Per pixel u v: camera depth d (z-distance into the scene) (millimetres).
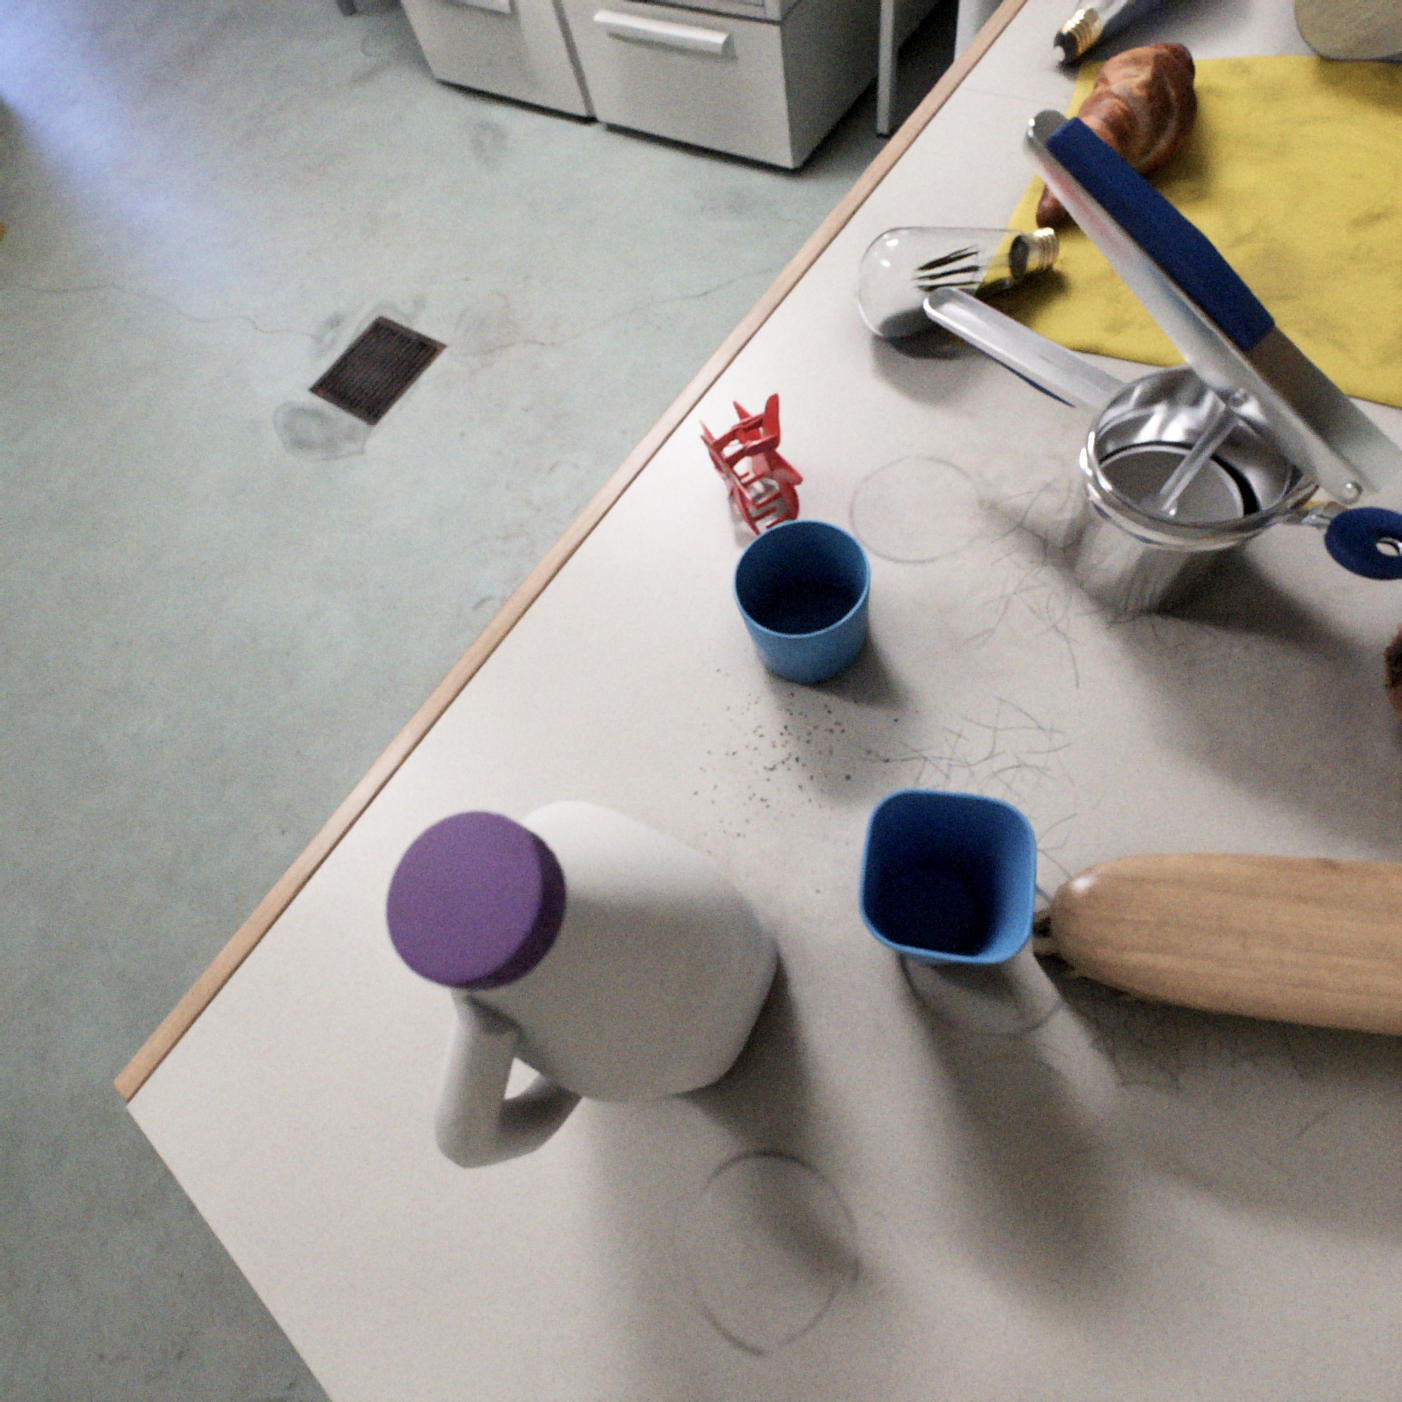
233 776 1653
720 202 1973
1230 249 483
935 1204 338
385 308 2128
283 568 1847
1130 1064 340
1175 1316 307
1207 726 384
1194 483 398
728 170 2012
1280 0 551
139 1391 1245
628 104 2063
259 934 463
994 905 341
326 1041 429
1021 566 438
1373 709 370
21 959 1605
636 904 237
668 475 520
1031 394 478
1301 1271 303
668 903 248
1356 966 280
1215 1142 323
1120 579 394
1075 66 575
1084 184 302
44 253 2664
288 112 2644
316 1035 431
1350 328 444
